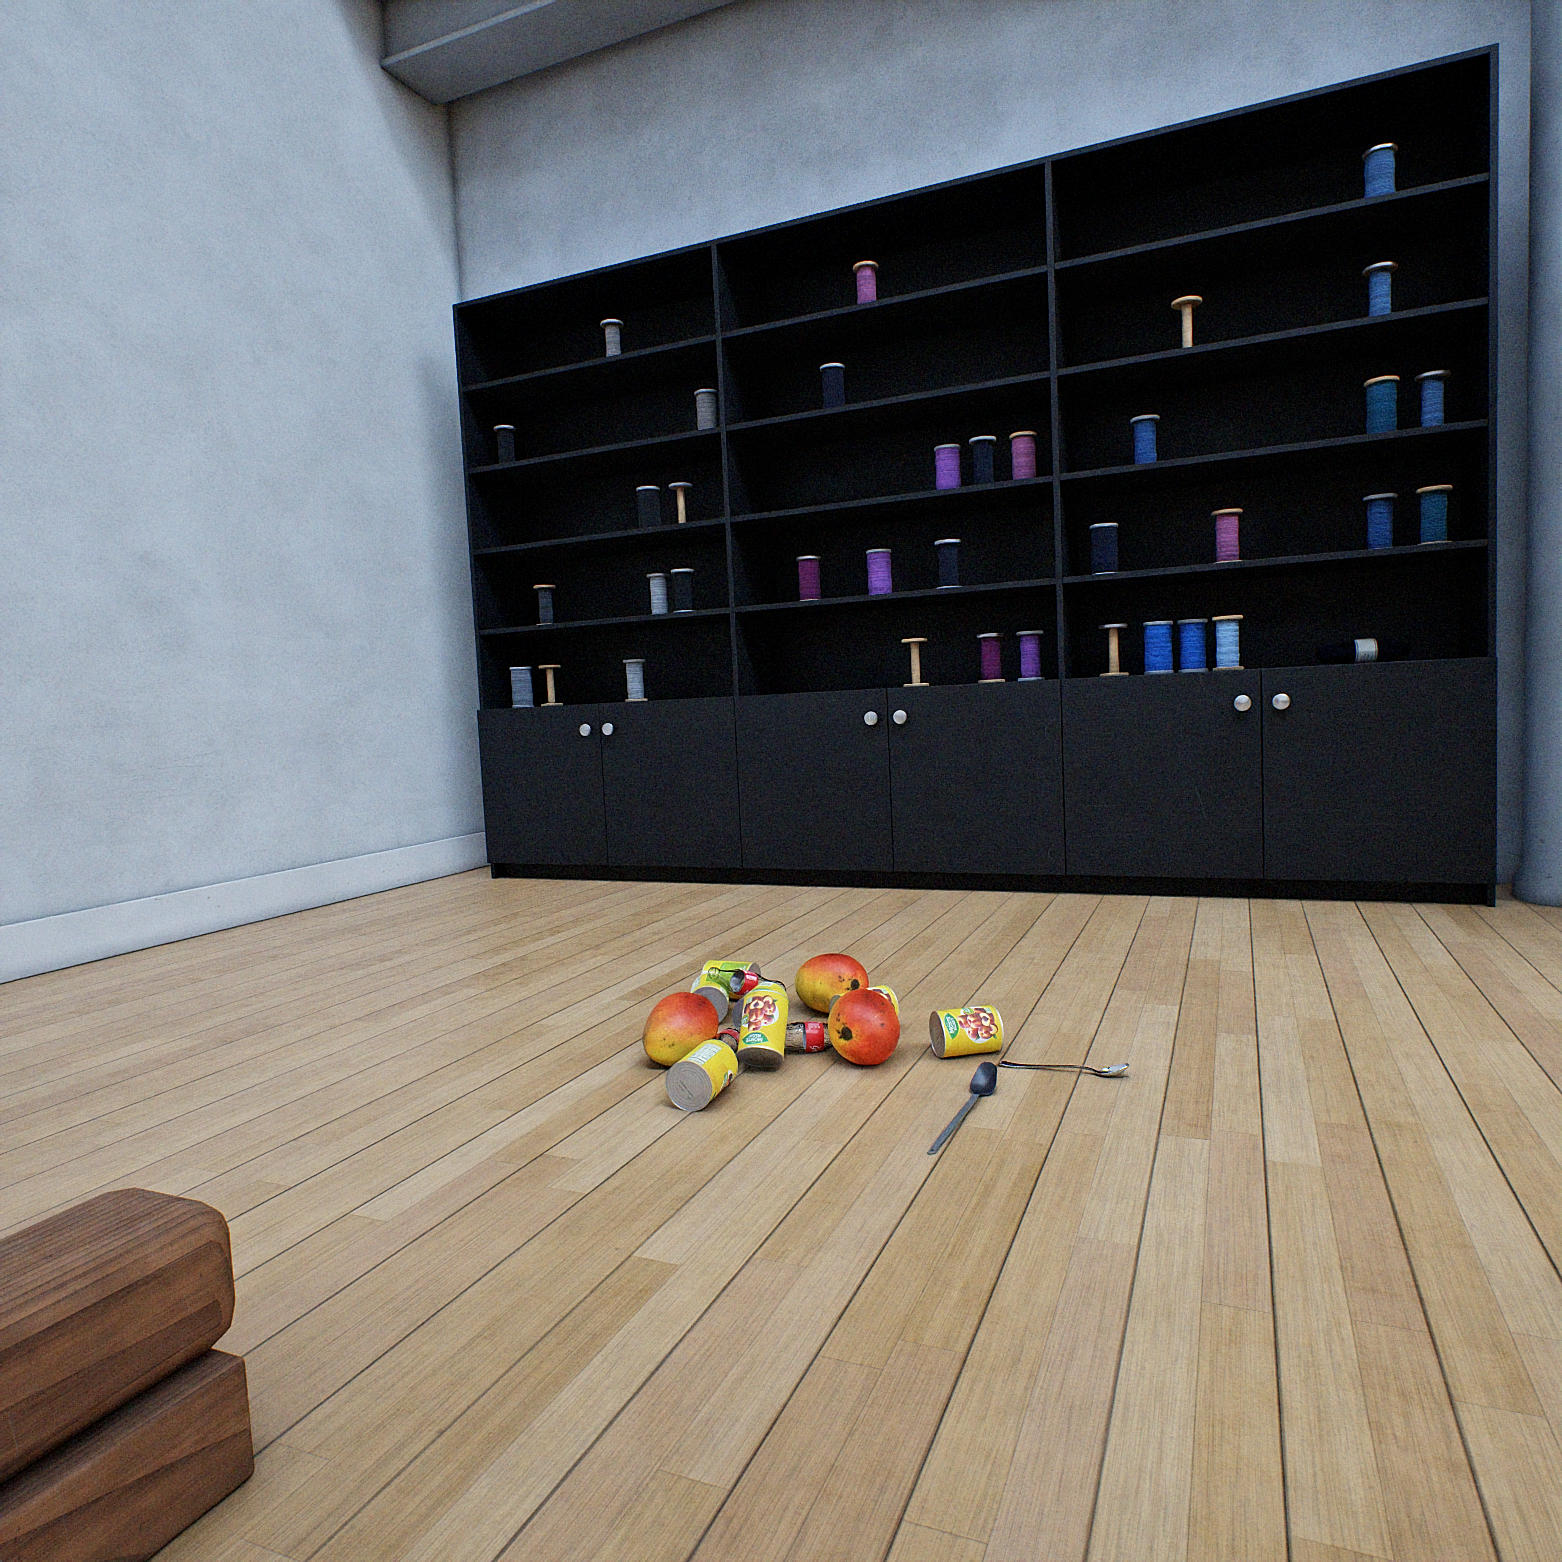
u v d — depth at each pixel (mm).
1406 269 2878
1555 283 2518
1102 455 3234
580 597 4036
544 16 3534
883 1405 876
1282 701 2736
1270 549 3072
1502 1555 698
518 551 3763
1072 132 3197
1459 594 2895
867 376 3508
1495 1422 822
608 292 3647
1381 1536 718
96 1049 1984
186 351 3053
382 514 3748
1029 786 3046
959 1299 1025
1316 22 2919
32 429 2658
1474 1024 1756
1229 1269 1055
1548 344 2543
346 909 3376
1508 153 2773
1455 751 2616
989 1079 1568
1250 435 3066
